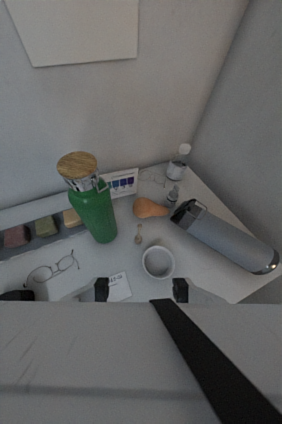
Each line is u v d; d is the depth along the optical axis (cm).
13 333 5.6
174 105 40.5
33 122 30.6
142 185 50.7
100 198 21.8
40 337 5.4
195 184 51.4
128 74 30.5
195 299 9.8
